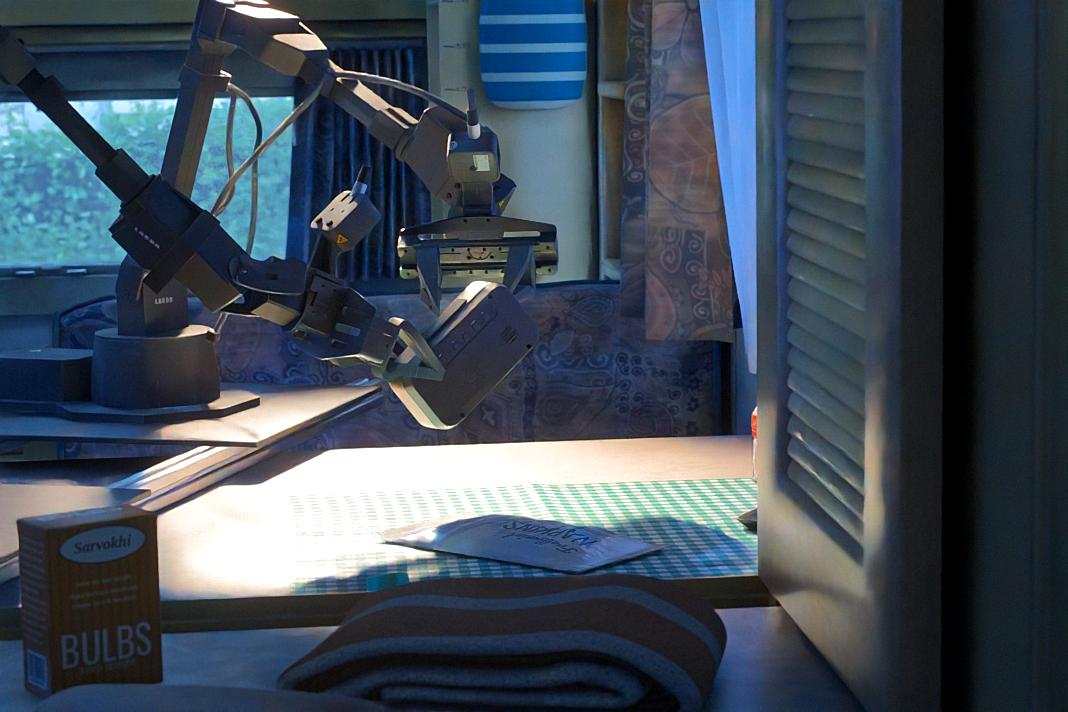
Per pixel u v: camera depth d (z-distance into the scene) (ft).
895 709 3.279
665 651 3.600
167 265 6.587
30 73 6.395
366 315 6.666
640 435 10.343
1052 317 2.888
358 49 17.116
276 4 16.670
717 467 7.780
